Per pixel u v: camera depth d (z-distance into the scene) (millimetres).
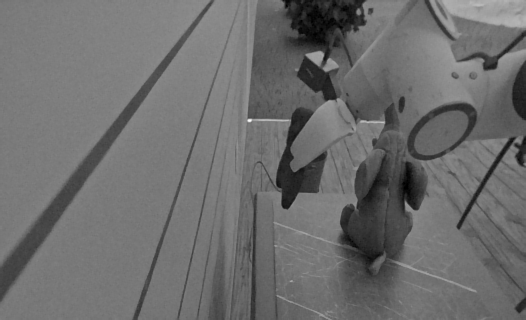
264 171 2492
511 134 453
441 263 817
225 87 964
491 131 443
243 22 1897
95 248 198
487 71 421
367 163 744
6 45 124
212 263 782
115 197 225
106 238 213
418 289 759
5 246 126
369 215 787
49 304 155
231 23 1098
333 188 2308
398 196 770
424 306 724
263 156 2660
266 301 745
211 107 682
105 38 202
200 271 603
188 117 456
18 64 130
